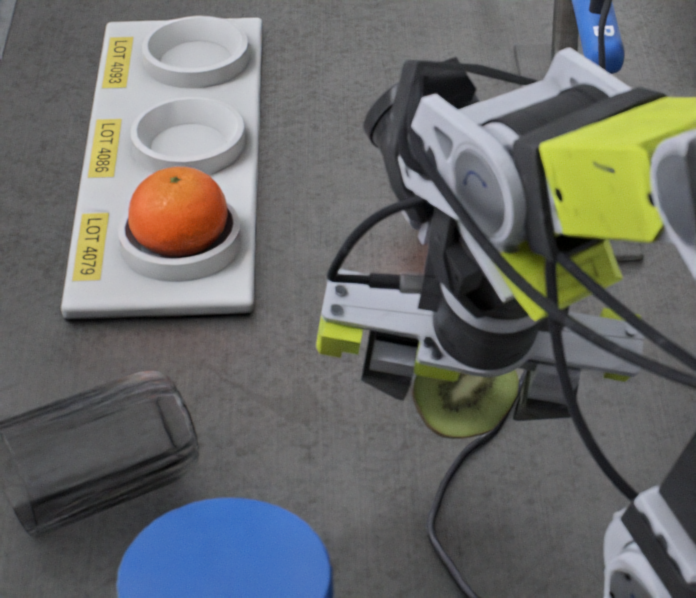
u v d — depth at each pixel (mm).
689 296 1166
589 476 1031
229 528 777
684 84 1366
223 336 1108
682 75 1376
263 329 1116
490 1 1448
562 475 1030
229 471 1016
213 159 1216
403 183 835
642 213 691
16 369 1071
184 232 1118
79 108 1297
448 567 965
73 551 959
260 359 1093
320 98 1324
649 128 709
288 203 1220
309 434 1044
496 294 841
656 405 1082
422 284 883
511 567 972
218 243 1162
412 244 1192
